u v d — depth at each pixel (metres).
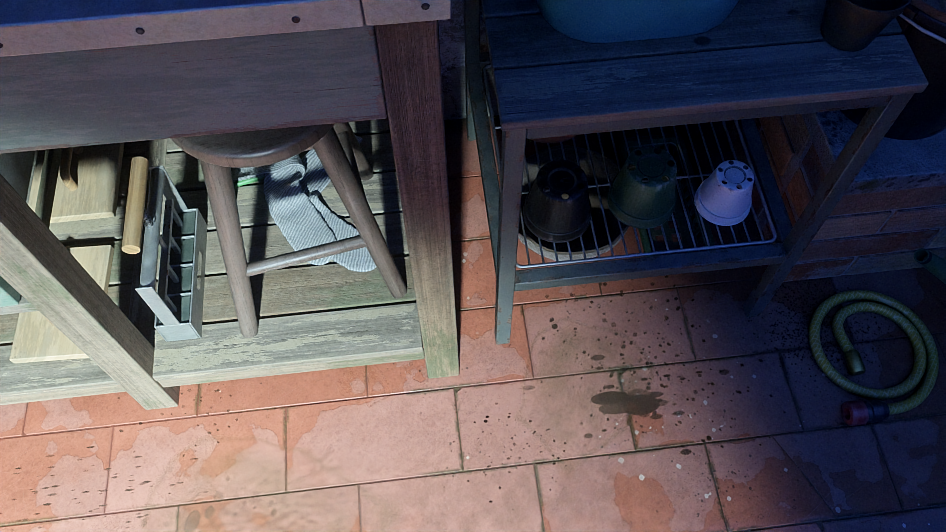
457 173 1.615
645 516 1.292
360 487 1.312
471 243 1.537
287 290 1.342
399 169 0.866
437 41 0.710
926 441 1.353
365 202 1.146
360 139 1.488
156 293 1.159
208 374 1.283
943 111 1.158
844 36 0.919
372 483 1.316
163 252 1.248
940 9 0.991
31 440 1.348
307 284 1.347
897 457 1.339
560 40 0.949
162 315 1.217
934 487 1.316
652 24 0.920
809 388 1.398
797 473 1.326
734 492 1.311
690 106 0.904
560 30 0.946
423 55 0.723
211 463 1.330
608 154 1.639
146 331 1.302
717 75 0.924
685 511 1.296
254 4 0.614
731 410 1.378
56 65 0.689
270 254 1.375
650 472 1.326
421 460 1.334
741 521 1.289
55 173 1.147
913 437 1.356
